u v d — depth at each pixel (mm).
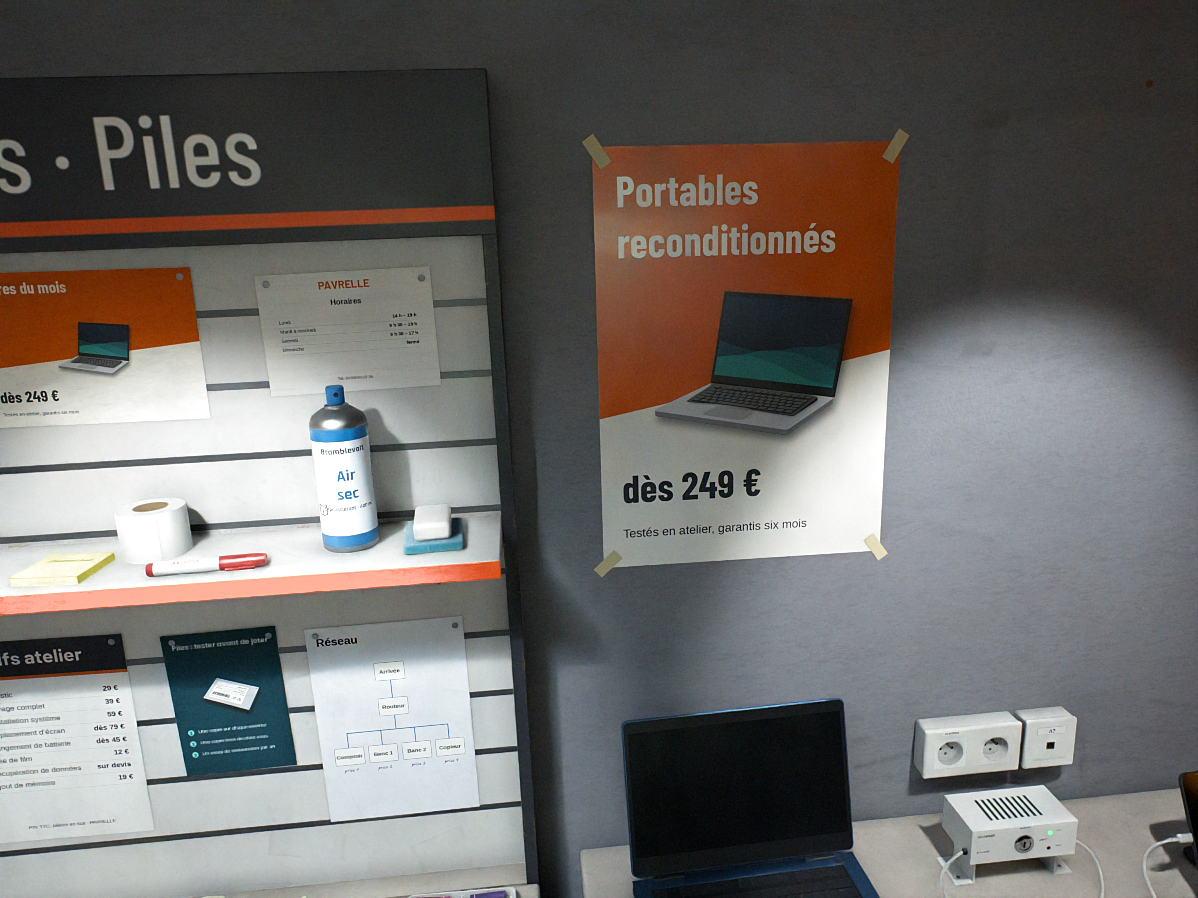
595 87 1079
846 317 1177
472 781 1252
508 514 1122
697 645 1273
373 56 1045
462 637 1199
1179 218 1196
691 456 1201
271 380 1091
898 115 1125
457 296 1092
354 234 999
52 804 1194
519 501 1194
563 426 1176
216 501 1121
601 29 1064
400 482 1140
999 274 1189
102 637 1146
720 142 1110
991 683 1340
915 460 1240
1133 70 1142
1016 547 1289
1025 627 1323
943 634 1311
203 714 1186
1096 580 1316
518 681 1179
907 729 1344
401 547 1053
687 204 1122
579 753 1295
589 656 1260
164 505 1071
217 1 1015
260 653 1174
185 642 1160
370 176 986
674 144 1105
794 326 1172
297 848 1250
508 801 1268
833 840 1256
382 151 981
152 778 1202
